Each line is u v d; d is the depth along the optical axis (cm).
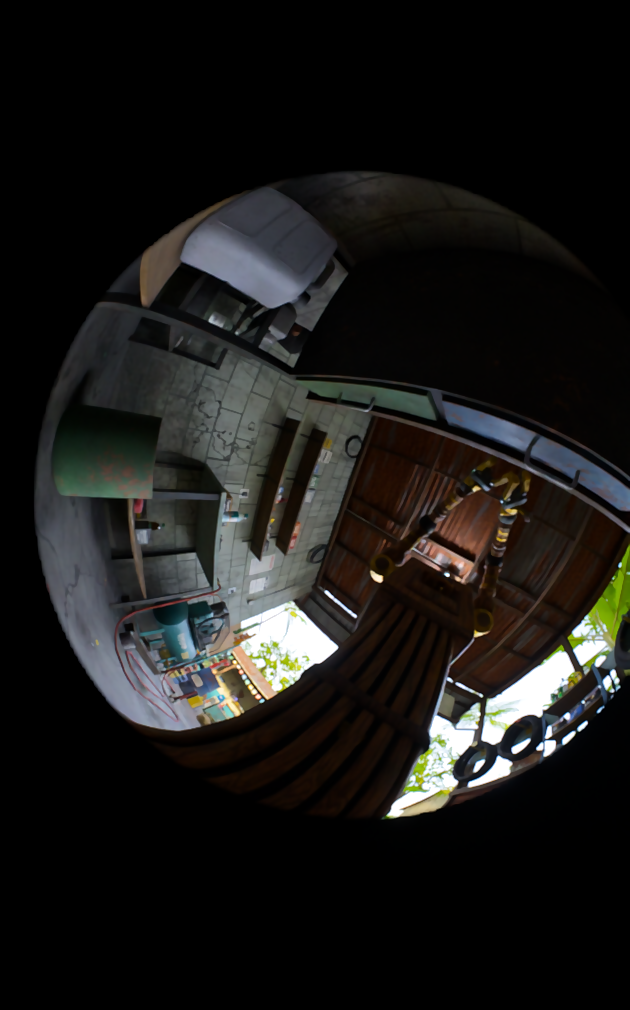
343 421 203.2
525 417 21.1
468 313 24.1
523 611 149.3
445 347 27.2
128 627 50.8
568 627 106.1
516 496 50.7
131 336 32.6
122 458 27.1
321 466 208.0
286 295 26.2
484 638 167.5
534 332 17.8
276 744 9.3
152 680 49.8
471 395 25.5
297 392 143.0
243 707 430.2
